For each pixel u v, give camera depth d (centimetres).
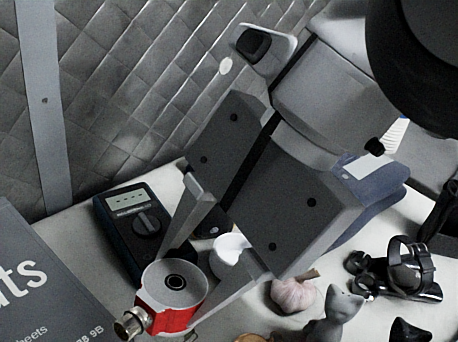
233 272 32.7
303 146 27.8
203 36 63.6
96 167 62.4
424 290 49.7
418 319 52.0
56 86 50.1
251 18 69.0
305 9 78.4
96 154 61.1
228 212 32.6
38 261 41.3
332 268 57.4
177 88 65.7
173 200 64.1
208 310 34.6
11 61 44.5
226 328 48.3
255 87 80.6
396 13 13.9
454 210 60.4
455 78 12.9
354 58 24.1
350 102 25.0
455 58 12.6
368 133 26.3
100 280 51.2
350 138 26.2
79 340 35.4
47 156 54.7
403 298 54.5
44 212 59.6
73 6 46.2
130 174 68.7
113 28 51.7
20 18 42.4
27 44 44.6
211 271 54.5
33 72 46.9
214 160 33.9
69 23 47.0
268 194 30.3
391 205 67.5
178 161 71.7
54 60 48.0
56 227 56.8
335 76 24.8
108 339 35.9
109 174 65.2
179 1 56.6
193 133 74.7
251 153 30.2
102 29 50.6
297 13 77.3
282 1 72.3
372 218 64.6
